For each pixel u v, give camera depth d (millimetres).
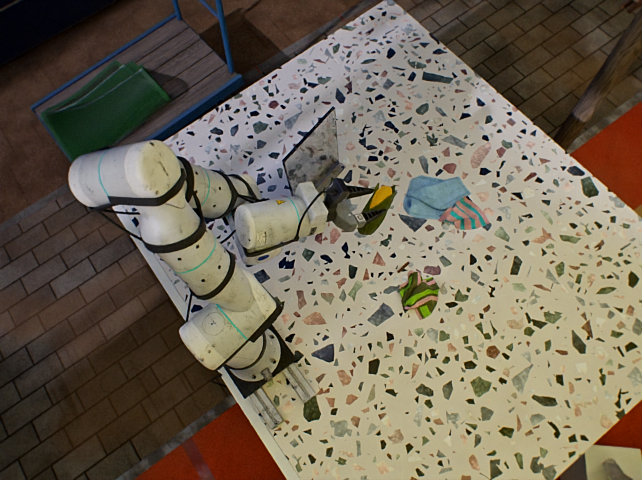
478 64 2685
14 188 2604
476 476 1294
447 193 1591
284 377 1424
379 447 1337
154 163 792
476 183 1608
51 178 2611
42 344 2277
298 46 2822
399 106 1741
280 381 1420
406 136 1693
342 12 2894
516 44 2717
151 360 2213
